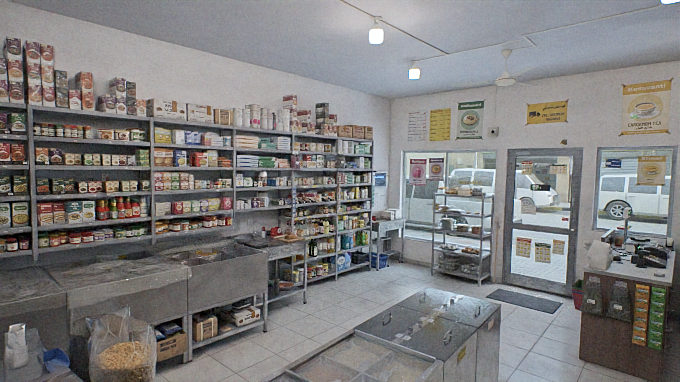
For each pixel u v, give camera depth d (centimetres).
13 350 194.9
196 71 438.2
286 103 517.4
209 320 361.8
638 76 477.4
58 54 342.8
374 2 302.5
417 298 296.1
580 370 345.7
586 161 517.6
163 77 411.3
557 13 319.7
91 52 361.2
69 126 326.3
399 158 721.7
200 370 333.6
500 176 595.4
